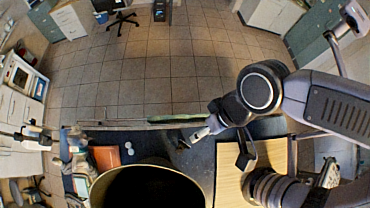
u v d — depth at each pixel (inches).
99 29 61.76
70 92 48.23
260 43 74.01
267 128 23.65
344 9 3.36
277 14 59.60
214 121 8.16
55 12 32.20
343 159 31.05
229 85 59.88
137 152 19.43
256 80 4.56
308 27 52.26
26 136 10.11
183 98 54.97
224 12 79.34
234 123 6.78
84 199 11.07
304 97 3.29
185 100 54.82
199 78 58.83
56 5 30.79
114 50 58.13
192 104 54.69
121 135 19.85
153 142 20.31
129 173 15.08
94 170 13.23
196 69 60.10
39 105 35.94
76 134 14.09
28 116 27.82
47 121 41.30
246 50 69.22
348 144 29.90
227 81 60.40
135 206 11.90
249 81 4.85
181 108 53.57
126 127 22.51
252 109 5.28
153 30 64.87
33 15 25.84
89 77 52.02
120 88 52.64
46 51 50.57
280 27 70.46
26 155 22.24
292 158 13.84
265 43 75.14
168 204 13.04
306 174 35.18
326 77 2.62
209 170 19.98
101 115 47.92
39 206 19.72
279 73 4.15
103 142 18.94
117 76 54.11
